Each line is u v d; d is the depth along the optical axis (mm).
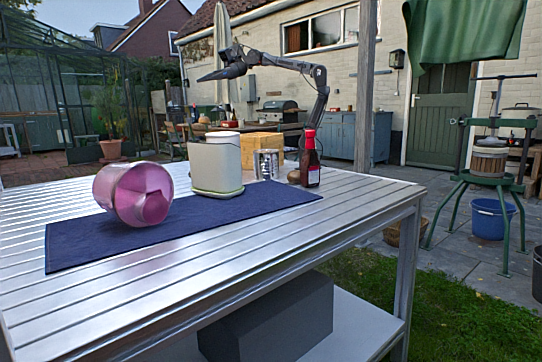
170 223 773
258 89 7281
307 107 6204
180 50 9810
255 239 682
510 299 1630
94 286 519
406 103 4649
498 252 2124
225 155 916
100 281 533
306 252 663
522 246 2108
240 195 991
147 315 447
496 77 1896
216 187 947
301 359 995
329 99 5740
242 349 814
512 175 2003
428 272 1893
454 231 2455
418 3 1656
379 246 2249
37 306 470
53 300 484
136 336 437
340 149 5155
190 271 558
